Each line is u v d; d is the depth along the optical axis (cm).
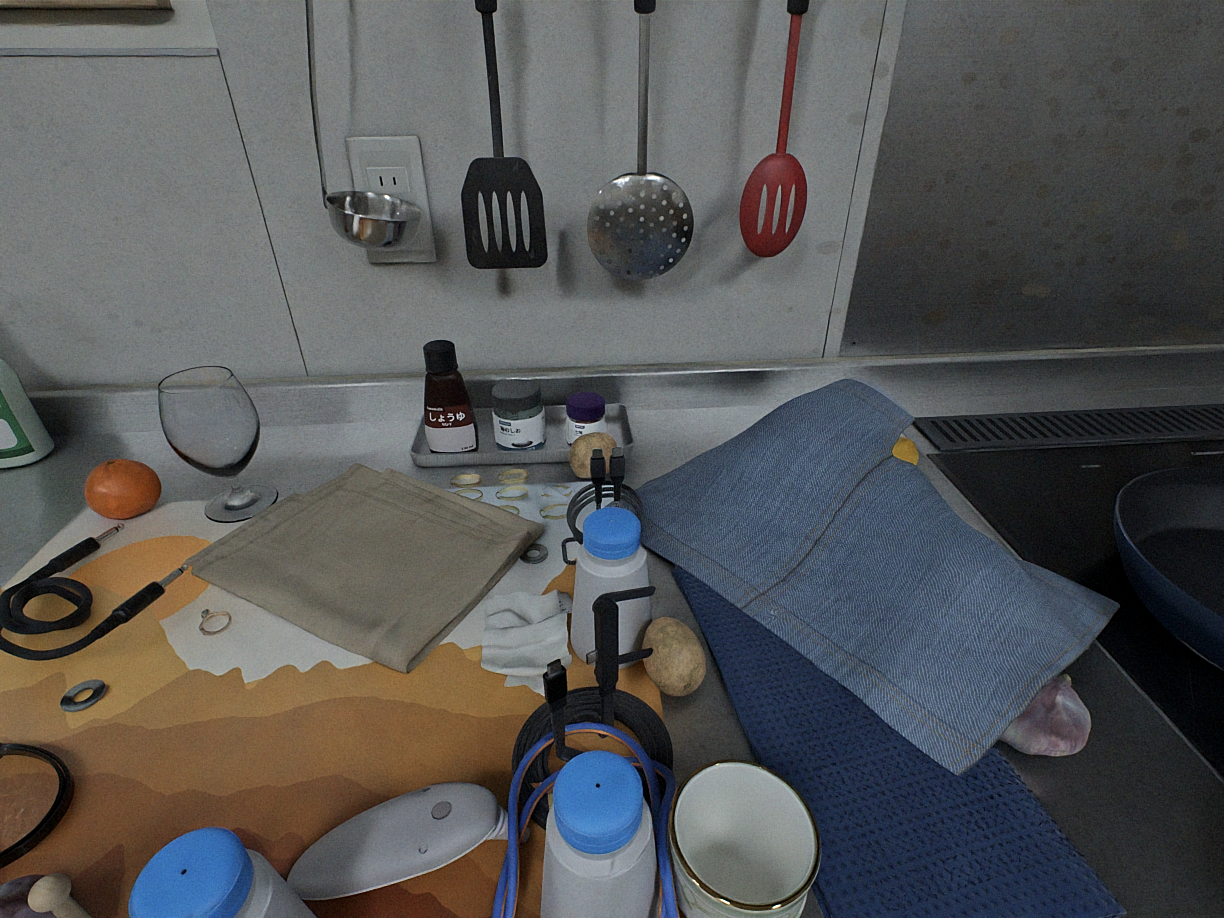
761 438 60.0
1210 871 35.1
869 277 75.2
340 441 73.2
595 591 43.3
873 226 72.1
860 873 34.5
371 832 33.9
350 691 44.8
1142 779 39.5
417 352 75.2
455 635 49.0
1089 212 73.5
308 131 62.5
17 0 54.0
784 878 32.6
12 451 67.5
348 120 62.3
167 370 73.6
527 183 59.5
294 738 41.7
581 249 70.7
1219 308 81.5
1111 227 74.6
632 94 63.3
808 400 61.7
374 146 63.0
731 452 61.9
